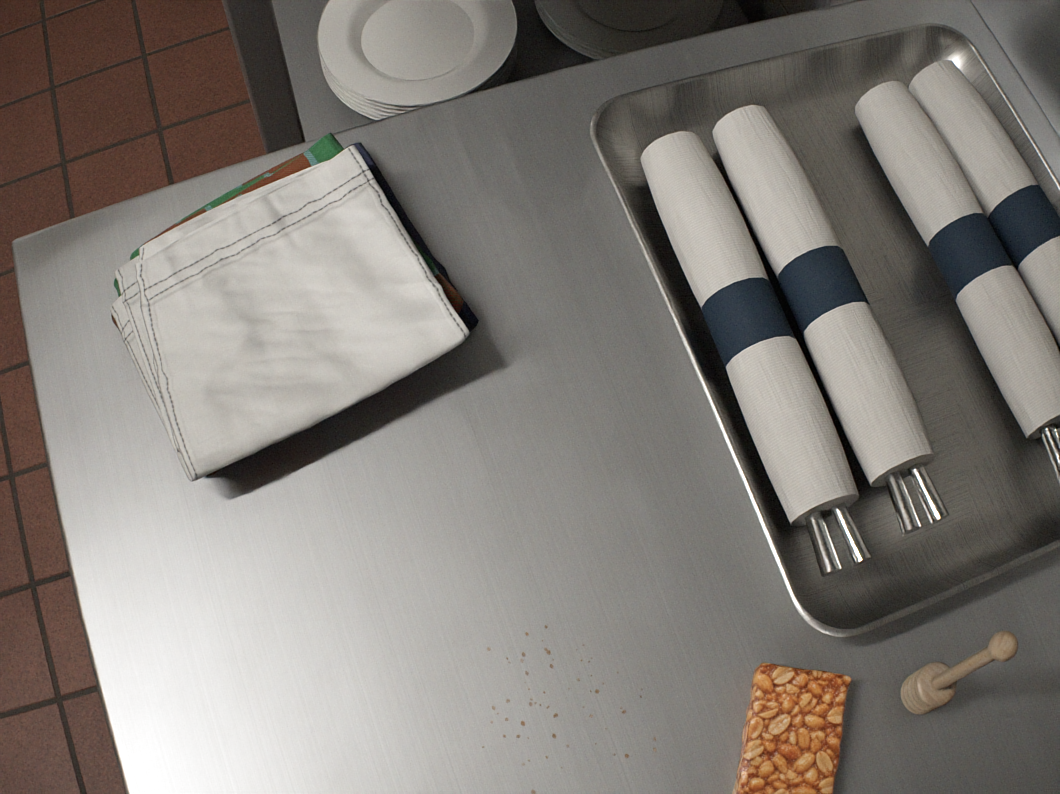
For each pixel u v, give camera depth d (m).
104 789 1.336
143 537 0.568
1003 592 0.553
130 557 0.564
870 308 0.575
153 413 0.593
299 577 0.561
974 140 0.609
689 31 1.030
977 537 0.559
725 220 0.585
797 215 0.586
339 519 0.572
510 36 1.013
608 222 0.633
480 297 0.617
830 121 0.654
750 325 0.564
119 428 0.590
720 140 0.620
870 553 0.535
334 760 0.527
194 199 0.642
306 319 0.577
